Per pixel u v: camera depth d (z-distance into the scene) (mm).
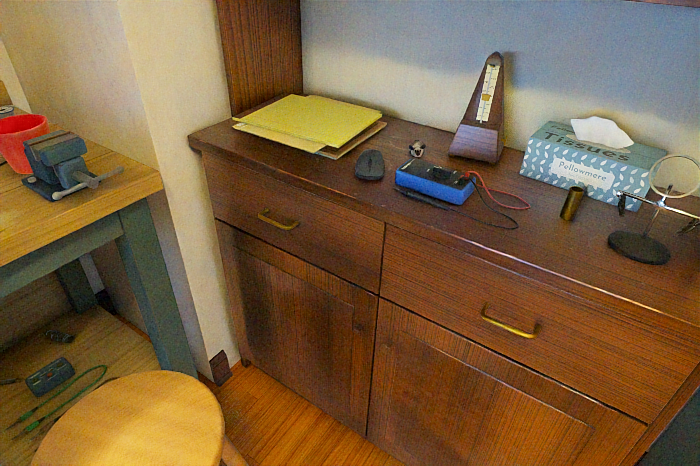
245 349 1459
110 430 762
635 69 824
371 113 1100
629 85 841
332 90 1243
